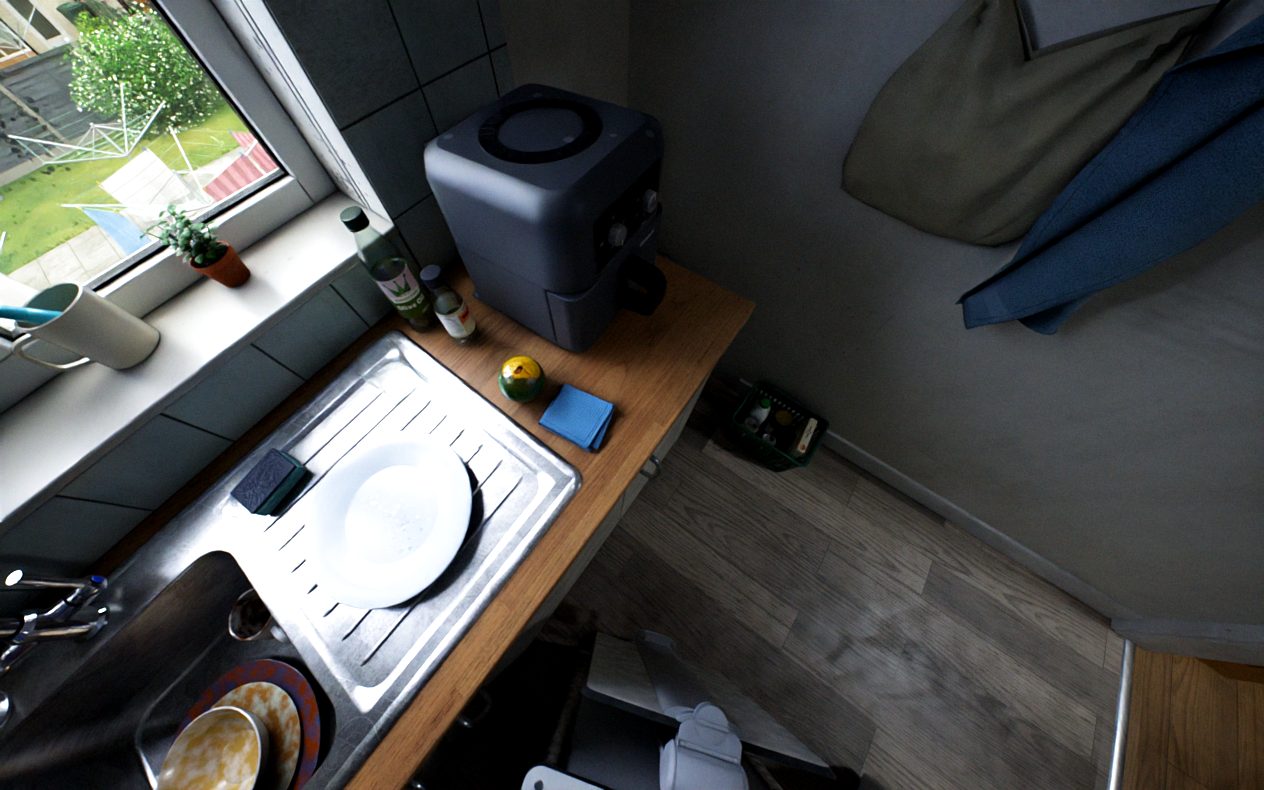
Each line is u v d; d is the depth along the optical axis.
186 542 0.531
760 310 1.214
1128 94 0.450
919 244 0.779
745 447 1.462
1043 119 0.502
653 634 0.985
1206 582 0.871
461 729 0.829
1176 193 0.434
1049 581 1.211
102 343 0.468
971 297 0.724
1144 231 0.467
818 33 0.637
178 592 0.519
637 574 1.299
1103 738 1.010
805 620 1.206
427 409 0.630
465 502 0.532
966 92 0.535
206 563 0.533
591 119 0.478
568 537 0.520
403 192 0.620
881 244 0.830
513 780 1.042
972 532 1.290
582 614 1.246
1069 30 0.468
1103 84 0.453
